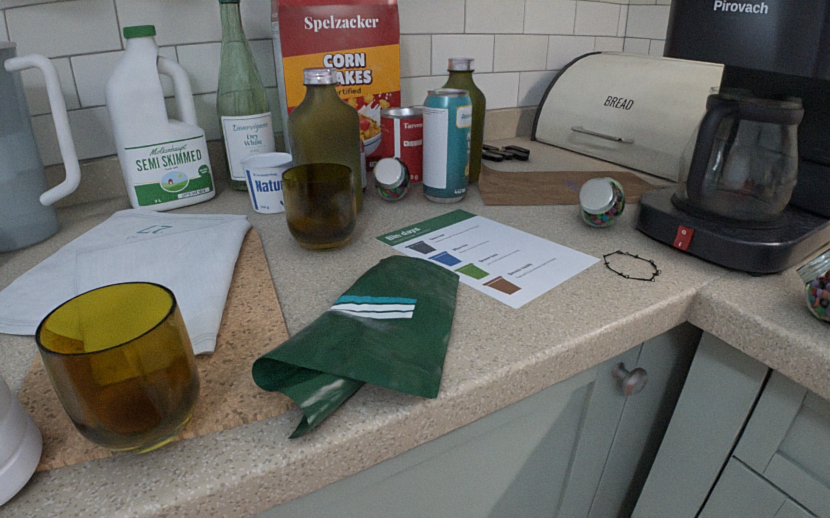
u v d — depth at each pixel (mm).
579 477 591
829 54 353
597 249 526
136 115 577
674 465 561
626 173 791
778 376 426
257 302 423
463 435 422
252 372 319
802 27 357
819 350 355
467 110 609
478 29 921
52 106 497
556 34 1019
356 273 480
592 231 572
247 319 399
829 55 354
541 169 816
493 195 689
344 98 739
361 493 398
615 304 423
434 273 449
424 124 629
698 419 518
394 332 364
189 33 687
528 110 1040
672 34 466
